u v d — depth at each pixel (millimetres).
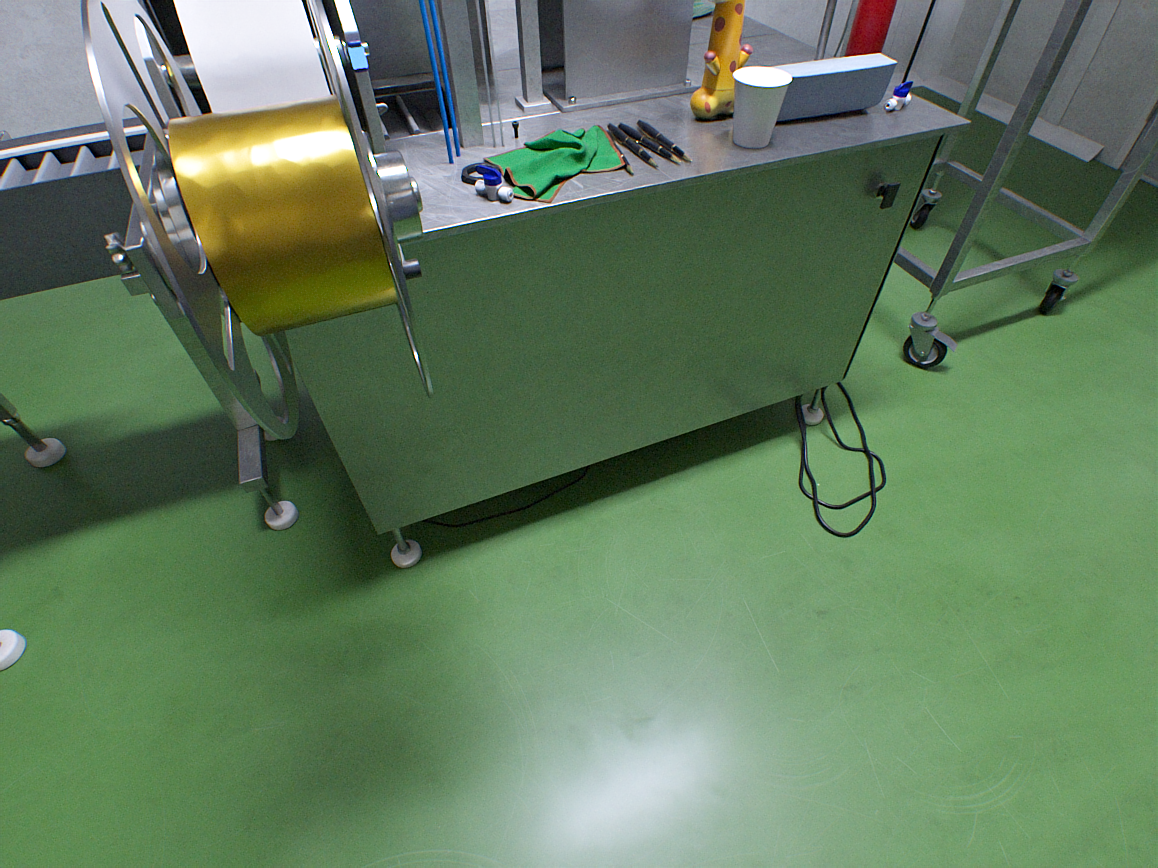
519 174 740
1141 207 2078
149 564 1145
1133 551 1158
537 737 941
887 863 829
